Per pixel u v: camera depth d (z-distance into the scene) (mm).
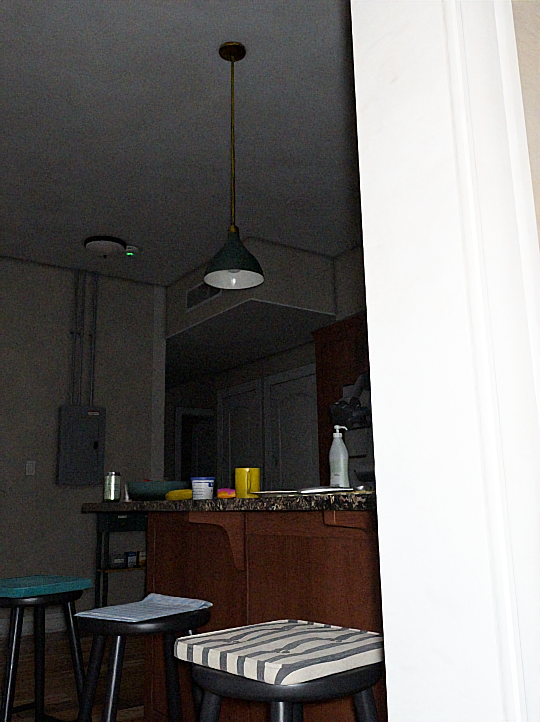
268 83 3165
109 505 2509
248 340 6065
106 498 2696
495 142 635
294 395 6313
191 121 3467
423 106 654
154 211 4516
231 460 7087
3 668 3837
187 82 3147
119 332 5721
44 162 3851
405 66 681
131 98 3262
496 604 531
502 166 633
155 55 2954
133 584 5374
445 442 586
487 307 581
